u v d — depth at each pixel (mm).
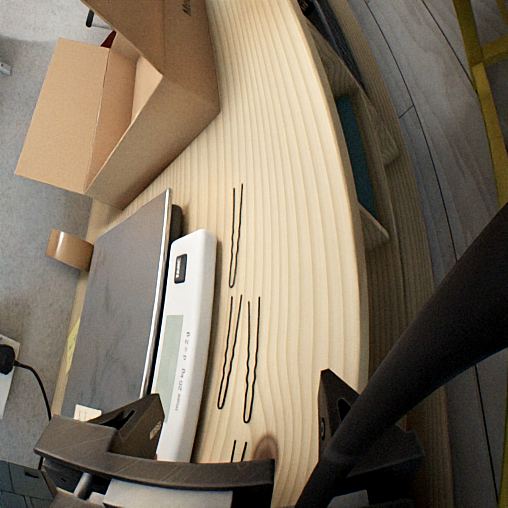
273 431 104
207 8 371
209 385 175
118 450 77
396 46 506
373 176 302
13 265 637
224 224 229
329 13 669
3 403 478
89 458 72
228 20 305
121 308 310
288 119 180
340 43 570
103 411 257
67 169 522
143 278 284
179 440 153
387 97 460
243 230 202
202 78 296
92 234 655
